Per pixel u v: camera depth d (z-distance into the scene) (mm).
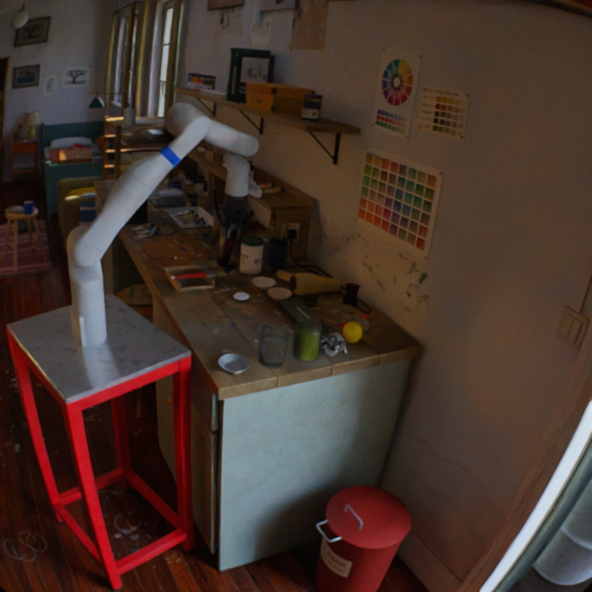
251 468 1585
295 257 2264
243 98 2328
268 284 1976
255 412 1487
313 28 2041
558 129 1138
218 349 1537
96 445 2309
